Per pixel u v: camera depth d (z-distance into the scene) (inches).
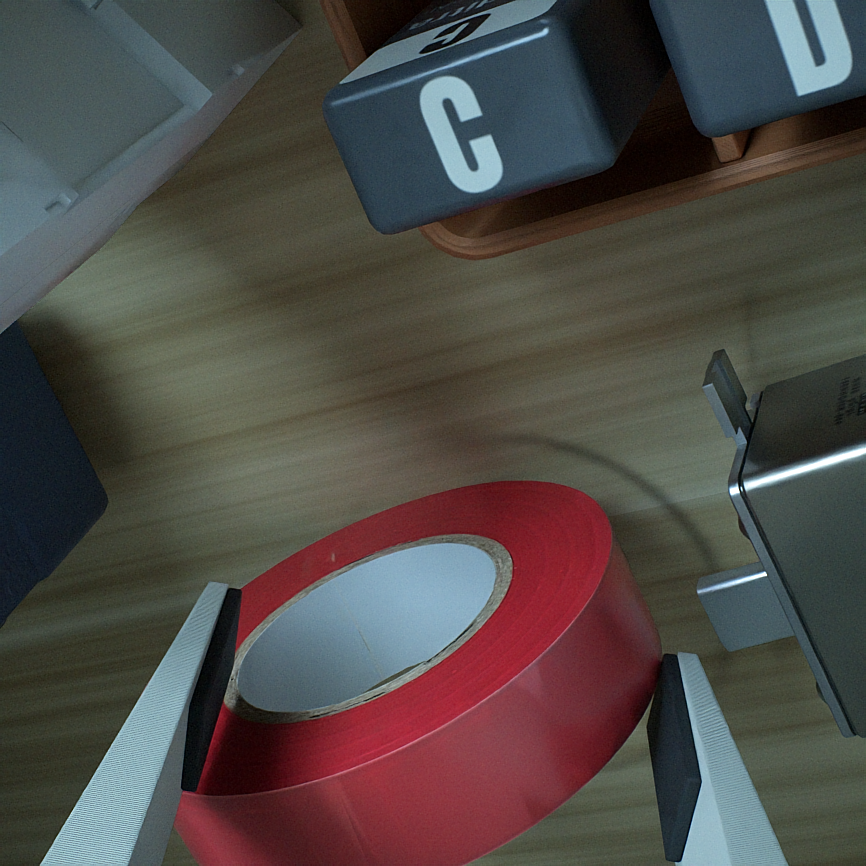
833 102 6.58
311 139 9.66
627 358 9.72
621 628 8.66
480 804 8.09
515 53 6.84
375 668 10.23
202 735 7.92
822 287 9.17
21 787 12.97
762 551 8.73
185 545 11.33
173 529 11.29
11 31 7.72
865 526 8.46
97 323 10.69
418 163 7.19
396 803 8.01
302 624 9.97
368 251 9.89
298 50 9.43
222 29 8.69
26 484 10.08
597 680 8.41
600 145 6.93
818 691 9.10
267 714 8.81
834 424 8.61
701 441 9.83
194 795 8.36
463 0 8.11
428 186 7.23
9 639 12.24
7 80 7.47
